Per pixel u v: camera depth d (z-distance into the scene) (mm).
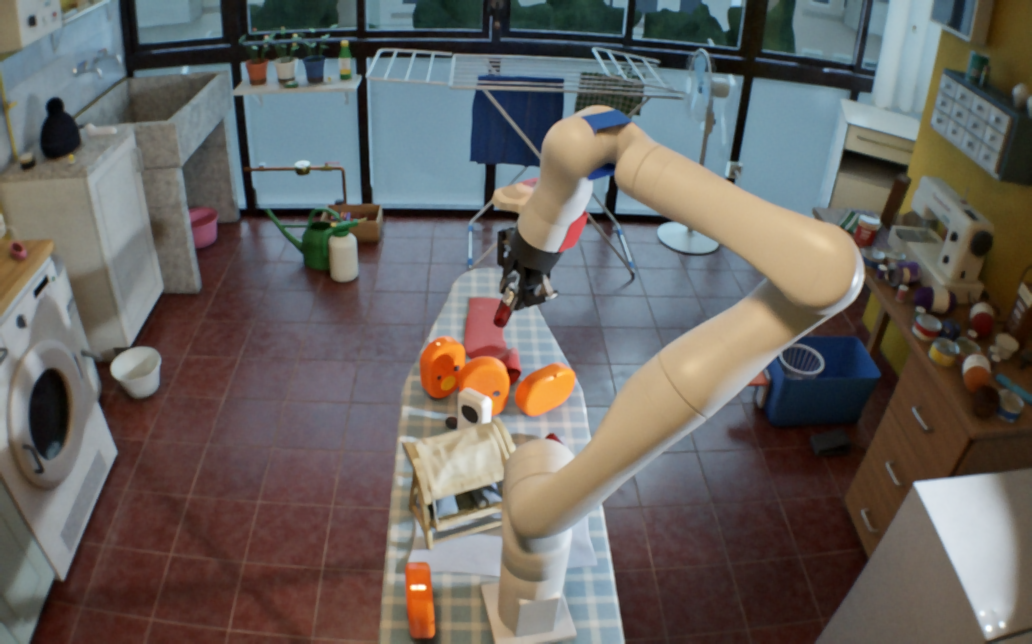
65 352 1982
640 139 809
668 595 2076
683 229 3933
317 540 2194
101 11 3043
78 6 2679
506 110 3212
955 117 2166
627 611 2029
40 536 1800
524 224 965
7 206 2398
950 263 2044
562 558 930
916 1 3262
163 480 2334
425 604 946
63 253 2533
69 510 2000
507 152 3323
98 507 2194
